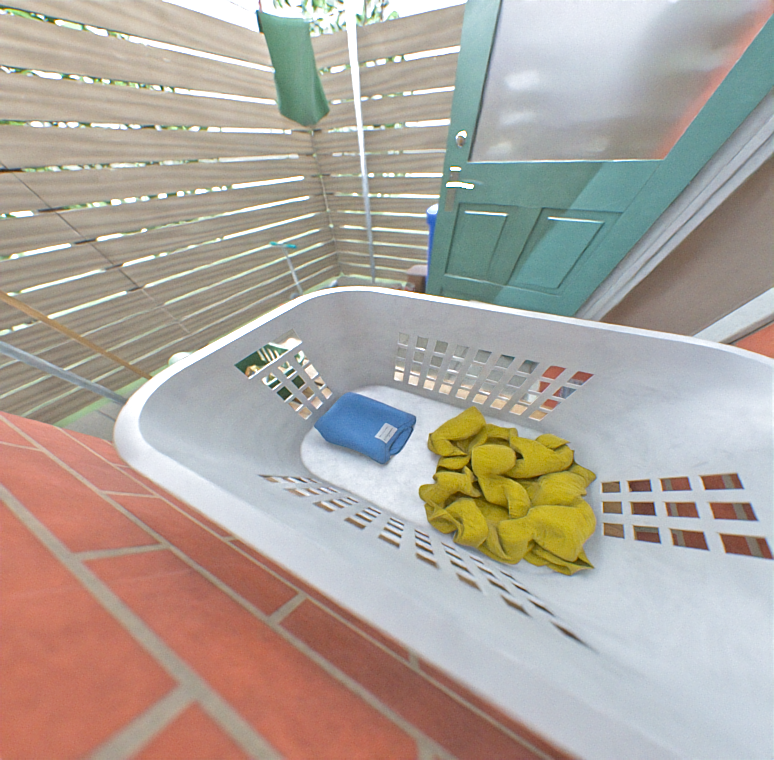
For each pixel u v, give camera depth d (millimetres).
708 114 611
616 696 103
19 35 783
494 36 699
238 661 120
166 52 1043
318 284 2478
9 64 789
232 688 106
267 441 349
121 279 1234
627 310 1325
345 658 160
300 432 433
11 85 806
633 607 214
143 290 1326
